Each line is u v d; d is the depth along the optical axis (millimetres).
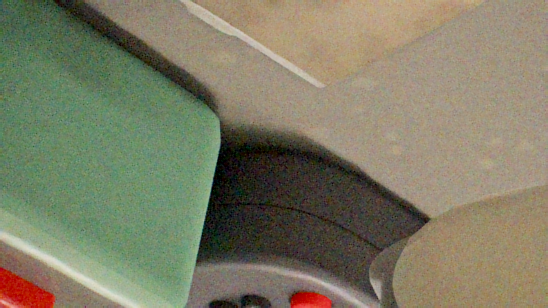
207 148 328
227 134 348
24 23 300
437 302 66
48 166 294
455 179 351
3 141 288
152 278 306
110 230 301
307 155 351
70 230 294
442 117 331
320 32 263
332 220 342
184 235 315
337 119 337
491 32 305
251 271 335
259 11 261
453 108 328
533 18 299
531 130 331
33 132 294
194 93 336
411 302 68
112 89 312
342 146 346
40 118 296
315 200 342
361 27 261
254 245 334
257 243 334
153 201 312
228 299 347
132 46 324
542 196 72
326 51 268
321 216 341
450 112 329
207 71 328
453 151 342
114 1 312
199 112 329
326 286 337
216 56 323
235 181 344
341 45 266
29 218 289
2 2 298
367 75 322
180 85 334
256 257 333
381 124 337
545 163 341
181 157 321
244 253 333
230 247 335
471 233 70
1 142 288
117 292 302
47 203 292
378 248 350
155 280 306
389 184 357
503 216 71
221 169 348
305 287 338
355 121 337
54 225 292
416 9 255
